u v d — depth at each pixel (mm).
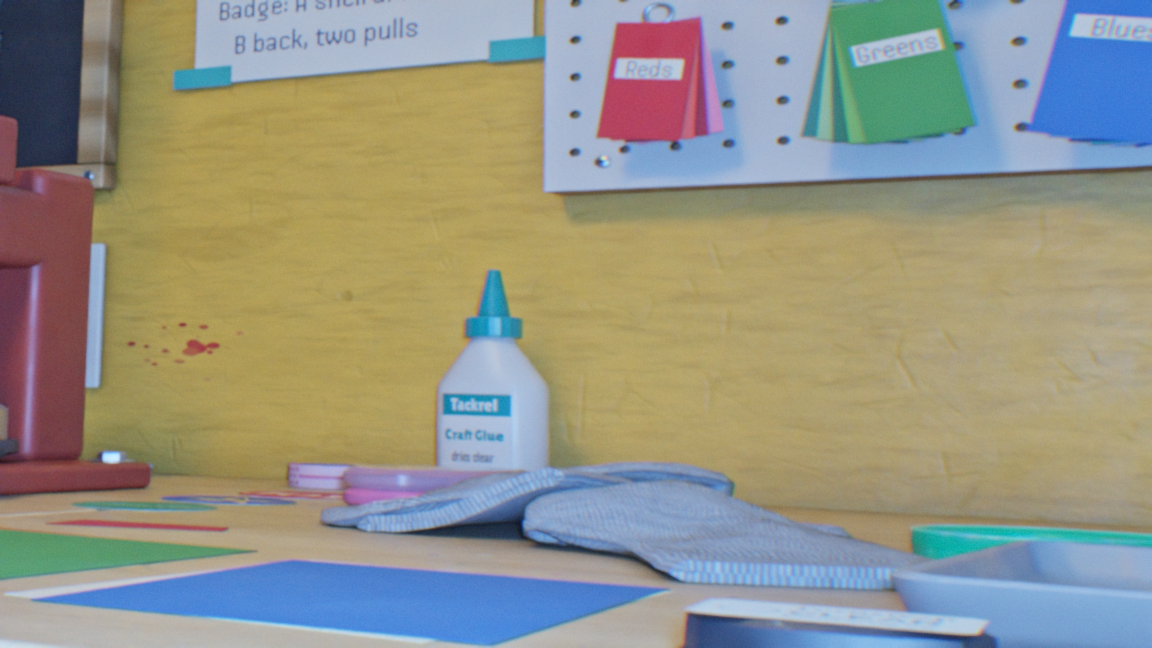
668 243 908
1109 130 754
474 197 971
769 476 864
